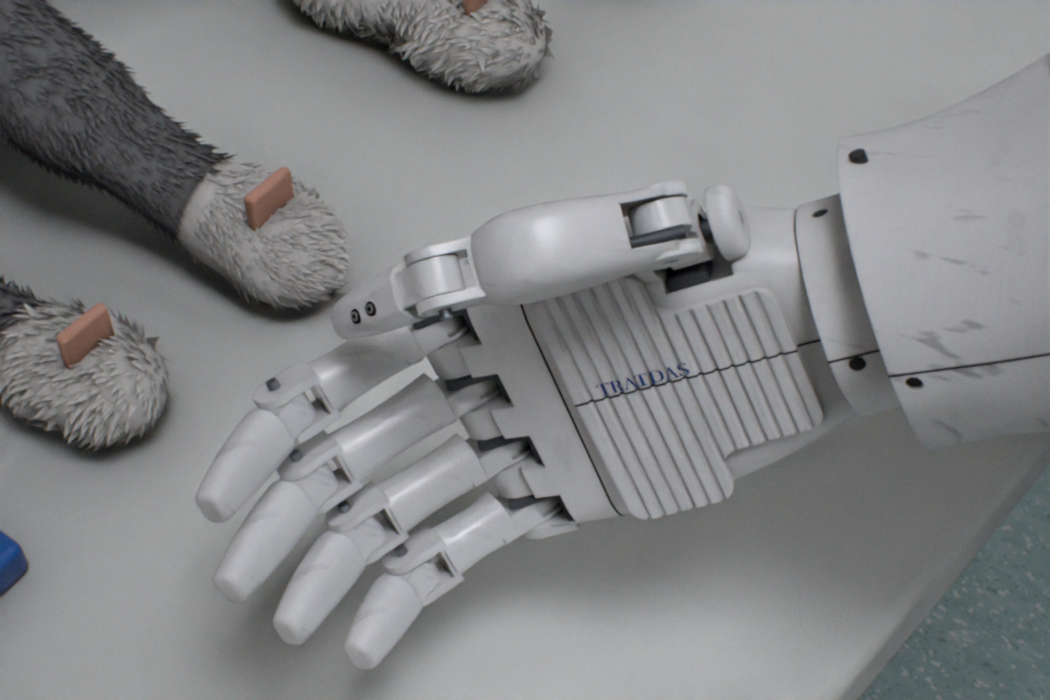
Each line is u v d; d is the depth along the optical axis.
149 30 0.718
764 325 0.478
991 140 0.462
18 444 0.610
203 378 0.625
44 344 0.594
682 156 0.681
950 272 0.443
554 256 0.443
